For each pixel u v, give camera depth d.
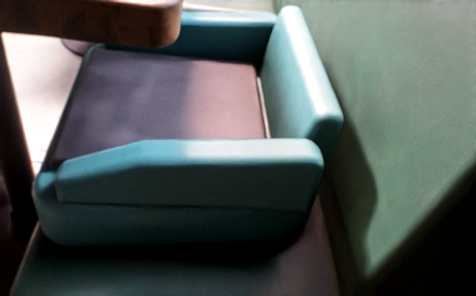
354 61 0.515
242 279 0.458
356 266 0.417
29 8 0.264
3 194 1.042
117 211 0.420
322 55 0.618
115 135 0.471
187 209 0.431
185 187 0.405
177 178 0.396
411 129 0.378
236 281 0.455
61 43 1.629
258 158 0.392
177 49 0.620
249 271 0.466
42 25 0.271
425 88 0.372
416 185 0.356
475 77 0.316
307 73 0.459
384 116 0.425
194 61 0.609
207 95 0.551
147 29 0.275
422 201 0.344
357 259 0.418
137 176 0.391
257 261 0.477
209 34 0.608
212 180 0.401
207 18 0.600
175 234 0.451
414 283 0.395
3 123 0.727
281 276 0.467
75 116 0.486
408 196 0.363
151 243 0.457
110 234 0.439
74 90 0.545
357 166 0.455
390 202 0.385
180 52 0.624
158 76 0.568
